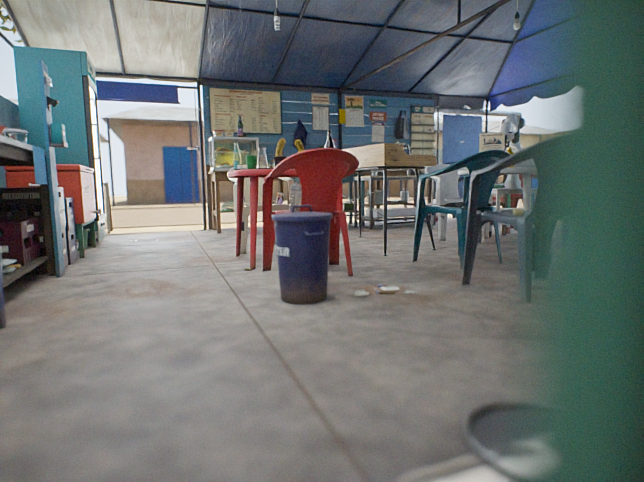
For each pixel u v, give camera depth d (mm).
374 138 6867
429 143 7206
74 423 1119
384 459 952
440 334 1734
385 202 3712
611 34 133
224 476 905
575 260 147
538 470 163
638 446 137
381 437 1035
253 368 1439
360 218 4886
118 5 4382
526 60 6103
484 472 904
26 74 4219
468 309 2071
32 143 4293
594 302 143
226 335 1764
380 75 6227
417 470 913
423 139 7160
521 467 911
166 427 1093
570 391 152
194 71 5699
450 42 5714
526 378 1333
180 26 4746
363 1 4699
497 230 3225
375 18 5046
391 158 3613
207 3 4458
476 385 1292
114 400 1237
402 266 3180
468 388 1274
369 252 3862
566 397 153
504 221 2302
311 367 1440
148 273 3075
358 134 6770
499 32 5615
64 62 4317
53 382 1359
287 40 5276
